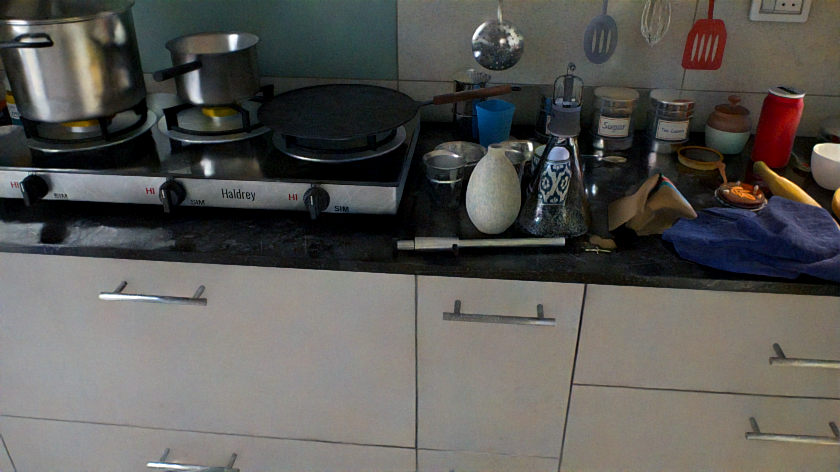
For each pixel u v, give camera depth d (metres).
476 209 1.044
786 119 1.254
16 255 1.072
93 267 1.070
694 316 1.014
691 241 1.024
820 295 0.964
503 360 1.087
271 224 1.100
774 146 1.283
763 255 0.974
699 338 1.033
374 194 1.064
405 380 1.125
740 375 1.060
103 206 1.153
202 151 1.150
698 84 1.424
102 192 1.107
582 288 1.008
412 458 1.213
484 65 1.383
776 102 1.253
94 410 1.228
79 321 1.127
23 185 1.074
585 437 1.152
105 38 1.118
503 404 1.132
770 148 1.288
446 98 1.159
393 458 1.217
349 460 1.230
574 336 1.051
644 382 1.083
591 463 1.180
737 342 1.030
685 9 1.354
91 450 1.282
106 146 1.170
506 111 1.287
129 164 1.104
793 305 0.990
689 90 1.433
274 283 1.053
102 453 1.283
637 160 1.333
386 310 1.059
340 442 1.213
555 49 1.416
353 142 1.181
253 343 1.116
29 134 1.191
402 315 1.061
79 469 1.313
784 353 1.033
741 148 1.357
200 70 1.169
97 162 1.111
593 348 1.059
